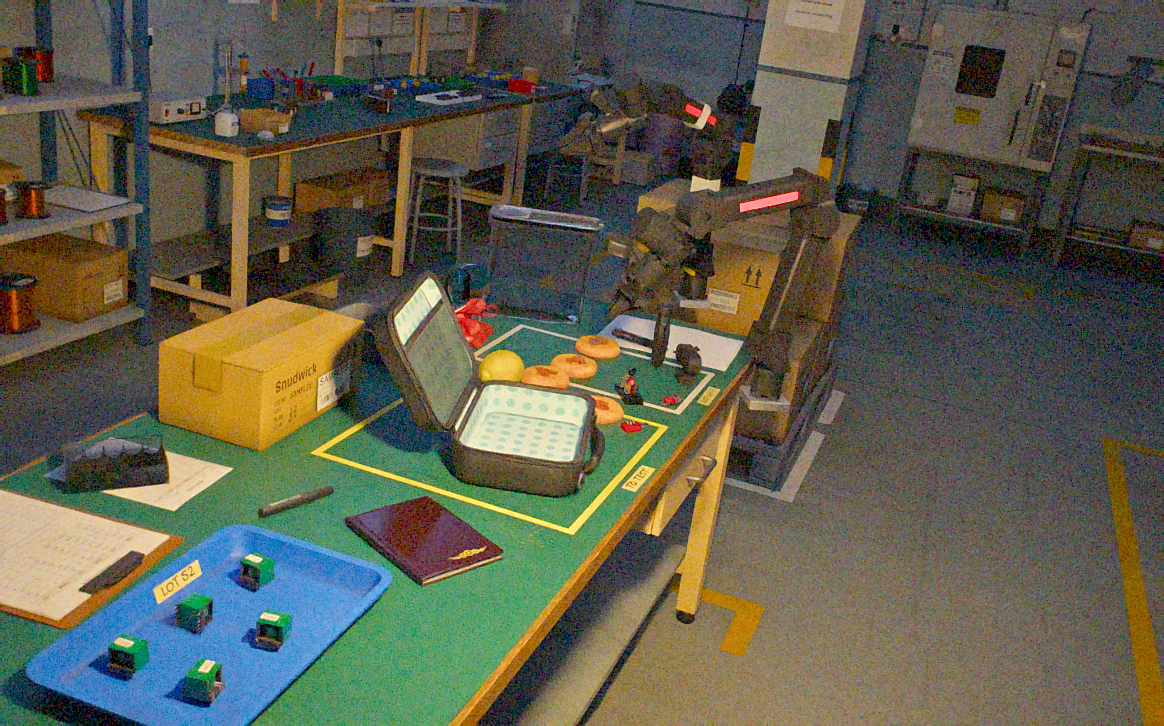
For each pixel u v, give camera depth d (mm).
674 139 8282
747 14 8084
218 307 4271
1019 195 7375
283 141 3997
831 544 3291
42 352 3828
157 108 3946
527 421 1943
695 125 2529
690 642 2723
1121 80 7332
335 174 5533
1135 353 5611
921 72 7811
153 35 4300
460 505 1661
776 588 3015
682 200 1987
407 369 1650
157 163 4493
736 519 3359
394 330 1646
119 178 4318
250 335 1806
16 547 1397
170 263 4311
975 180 7308
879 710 2569
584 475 1720
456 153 5603
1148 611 3168
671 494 2113
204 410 1744
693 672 2611
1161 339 5926
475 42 6812
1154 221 7559
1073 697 2722
